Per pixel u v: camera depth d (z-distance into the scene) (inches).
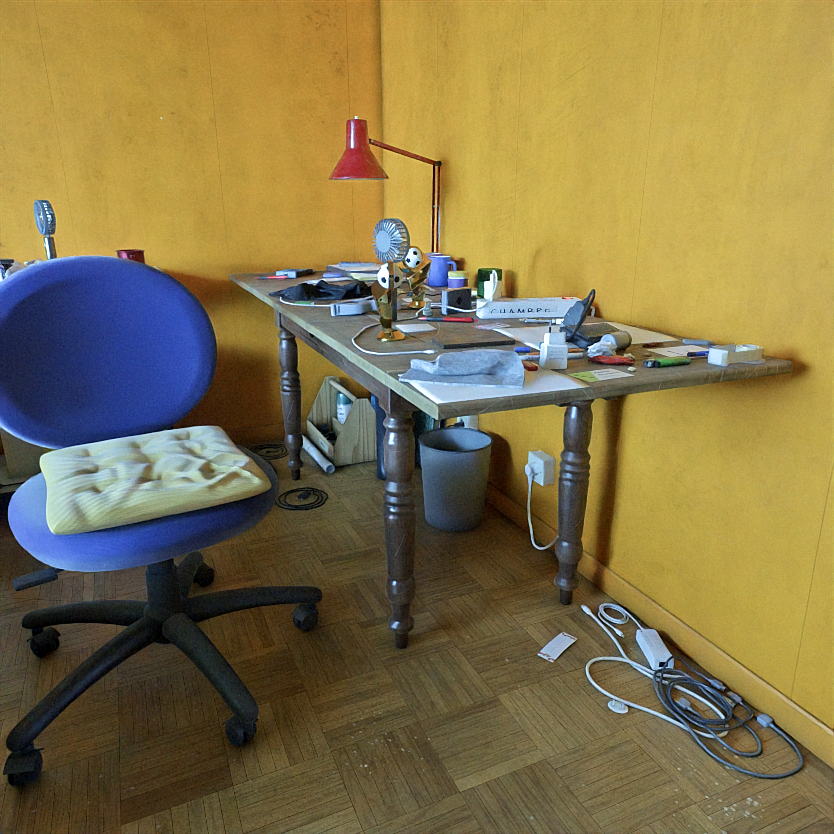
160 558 47.68
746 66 48.79
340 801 46.43
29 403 55.28
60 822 45.34
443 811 45.66
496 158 79.98
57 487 47.90
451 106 88.35
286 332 92.47
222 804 46.34
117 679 58.40
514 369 41.80
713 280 53.46
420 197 100.27
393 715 53.99
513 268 79.50
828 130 44.03
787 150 46.67
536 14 69.89
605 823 44.87
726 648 57.14
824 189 44.67
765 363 45.41
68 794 47.39
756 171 48.97
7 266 81.39
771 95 47.30
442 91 90.08
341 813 45.56
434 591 71.00
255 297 109.09
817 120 44.60
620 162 61.27
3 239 93.33
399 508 56.75
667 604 62.88
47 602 69.73
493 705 55.02
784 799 46.85
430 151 95.43
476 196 85.29
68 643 63.24
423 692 56.47
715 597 57.46
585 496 64.45
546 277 73.70
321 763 49.51
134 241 99.80
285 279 97.59
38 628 61.33
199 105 98.50
